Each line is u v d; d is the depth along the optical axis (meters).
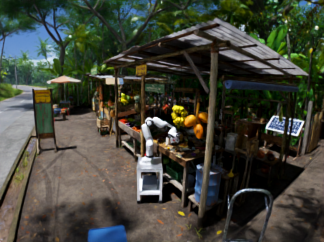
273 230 1.961
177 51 2.283
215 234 2.000
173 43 2.338
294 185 2.977
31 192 2.585
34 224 1.922
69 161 3.929
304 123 4.545
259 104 5.678
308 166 3.715
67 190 2.799
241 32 1.611
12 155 3.743
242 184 2.461
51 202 2.426
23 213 2.074
